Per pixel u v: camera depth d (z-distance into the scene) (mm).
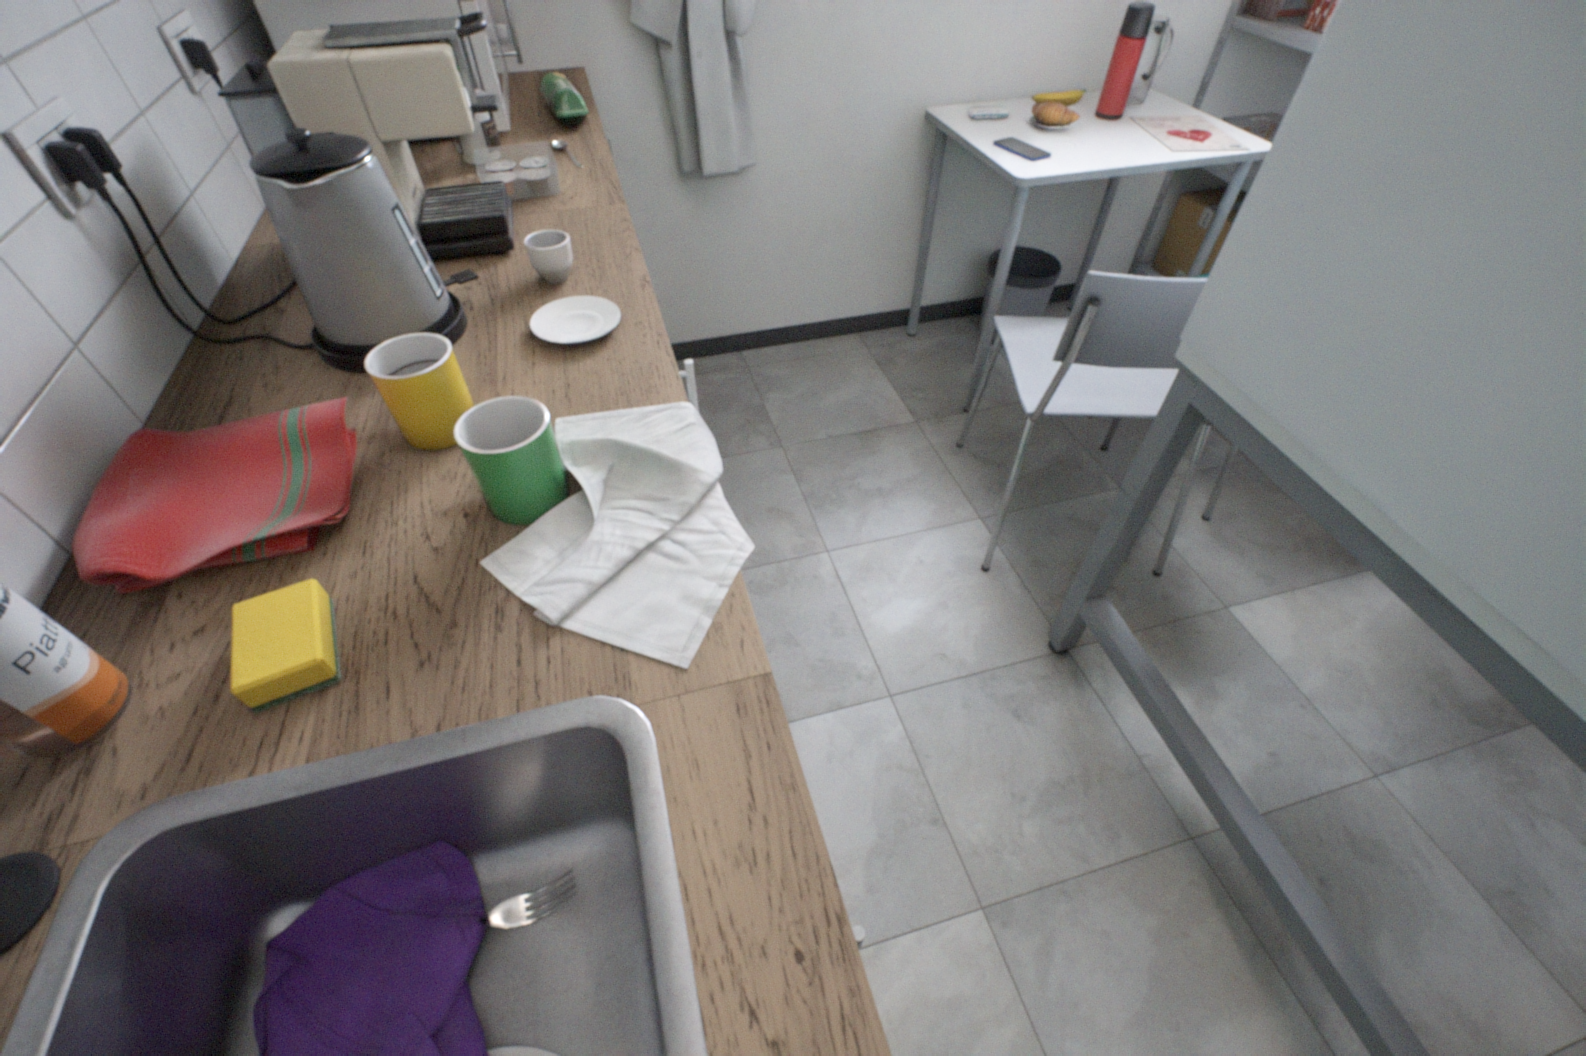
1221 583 1754
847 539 1857
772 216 2167
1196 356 1025
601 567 604
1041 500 1959
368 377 821
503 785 544
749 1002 397
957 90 2047
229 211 1037
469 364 839
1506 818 1351
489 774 528
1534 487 649
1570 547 631
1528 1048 1102
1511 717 1499
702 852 453
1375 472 792
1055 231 2492
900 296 2509
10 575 566
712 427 2184
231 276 993
